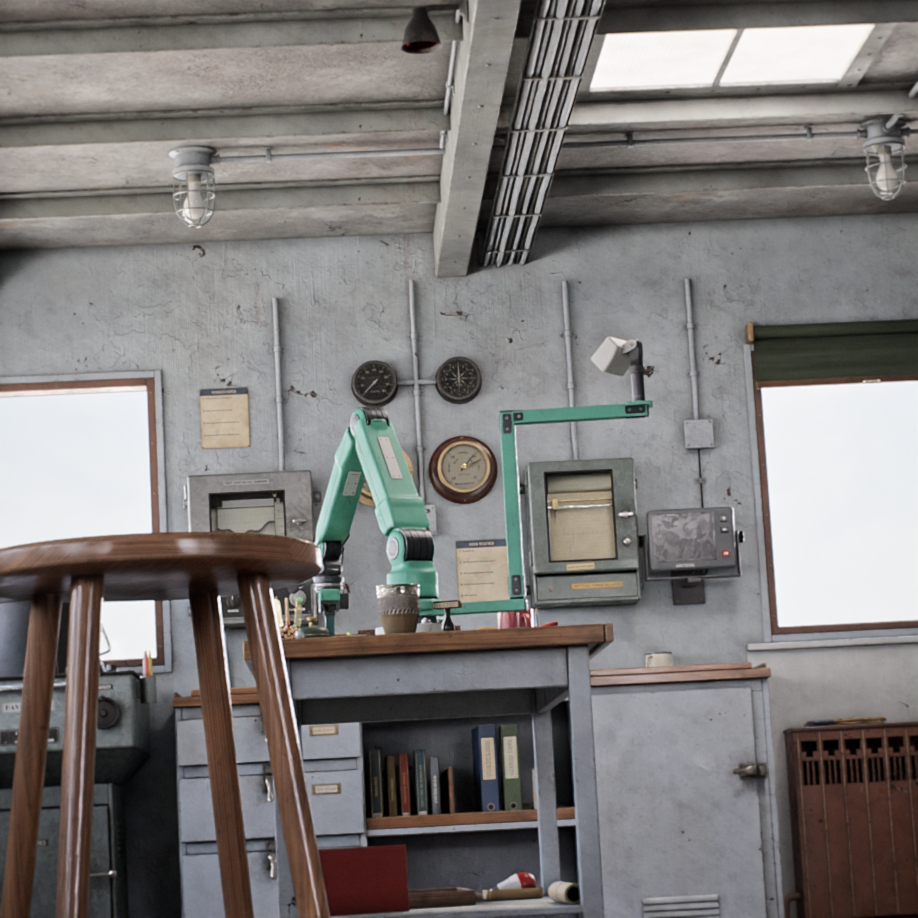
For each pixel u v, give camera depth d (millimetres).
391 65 6415
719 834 7448
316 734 7441
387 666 5228
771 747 7510
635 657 8005
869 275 8220
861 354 8151
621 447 8103
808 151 7441
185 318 8106
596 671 7494
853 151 7467
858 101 6822
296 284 8137
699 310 8179
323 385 8092
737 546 7919
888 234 8243
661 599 8035
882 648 8034
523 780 7921
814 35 6360
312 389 8089
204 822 7391
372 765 7549
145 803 7874
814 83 6729
